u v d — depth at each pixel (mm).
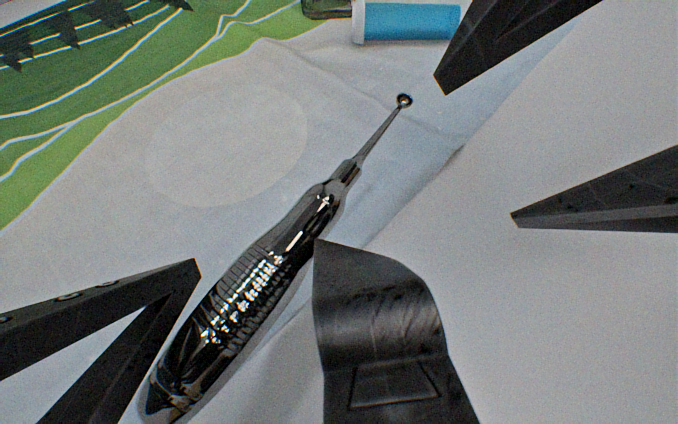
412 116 244
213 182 226
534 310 165
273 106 264
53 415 75
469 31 78
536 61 269
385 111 235
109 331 175
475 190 207
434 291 174
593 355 152
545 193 201
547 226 66
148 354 92
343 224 200
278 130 248
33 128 272
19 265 202
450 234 191
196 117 264
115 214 217
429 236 192
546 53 273
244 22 334
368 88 267
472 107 246
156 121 265
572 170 209
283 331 169
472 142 228
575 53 272
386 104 250
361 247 190
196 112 267
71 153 252
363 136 238
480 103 247
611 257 177
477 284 174
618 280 170
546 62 268
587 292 168
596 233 185
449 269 180
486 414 143
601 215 53
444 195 206
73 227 214
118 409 80
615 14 297
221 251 196
